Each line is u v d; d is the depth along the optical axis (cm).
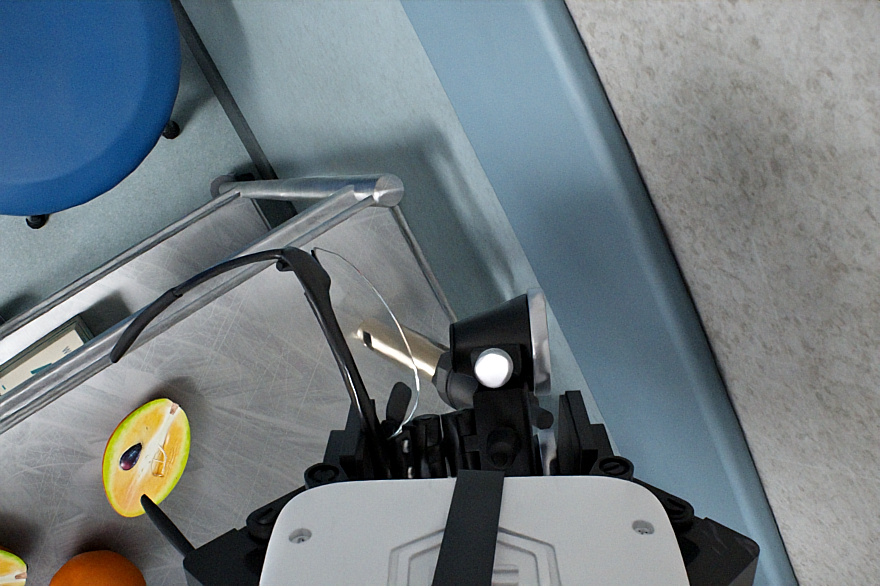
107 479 47.1
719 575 19.4
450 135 60.5
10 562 45.9
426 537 18.1
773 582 50.2
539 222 50.6
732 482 47.5
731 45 31.1
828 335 35.7
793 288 36.1
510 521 18.5
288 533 18.5
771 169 33.1
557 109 41.2
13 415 43.7
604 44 38.2
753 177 34.4
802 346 37.8
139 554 51.5
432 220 75.2
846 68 26.8
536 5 37.9
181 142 131.8
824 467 41.7
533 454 26.7
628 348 49.6
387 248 56.2
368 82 69.1
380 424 24.9
